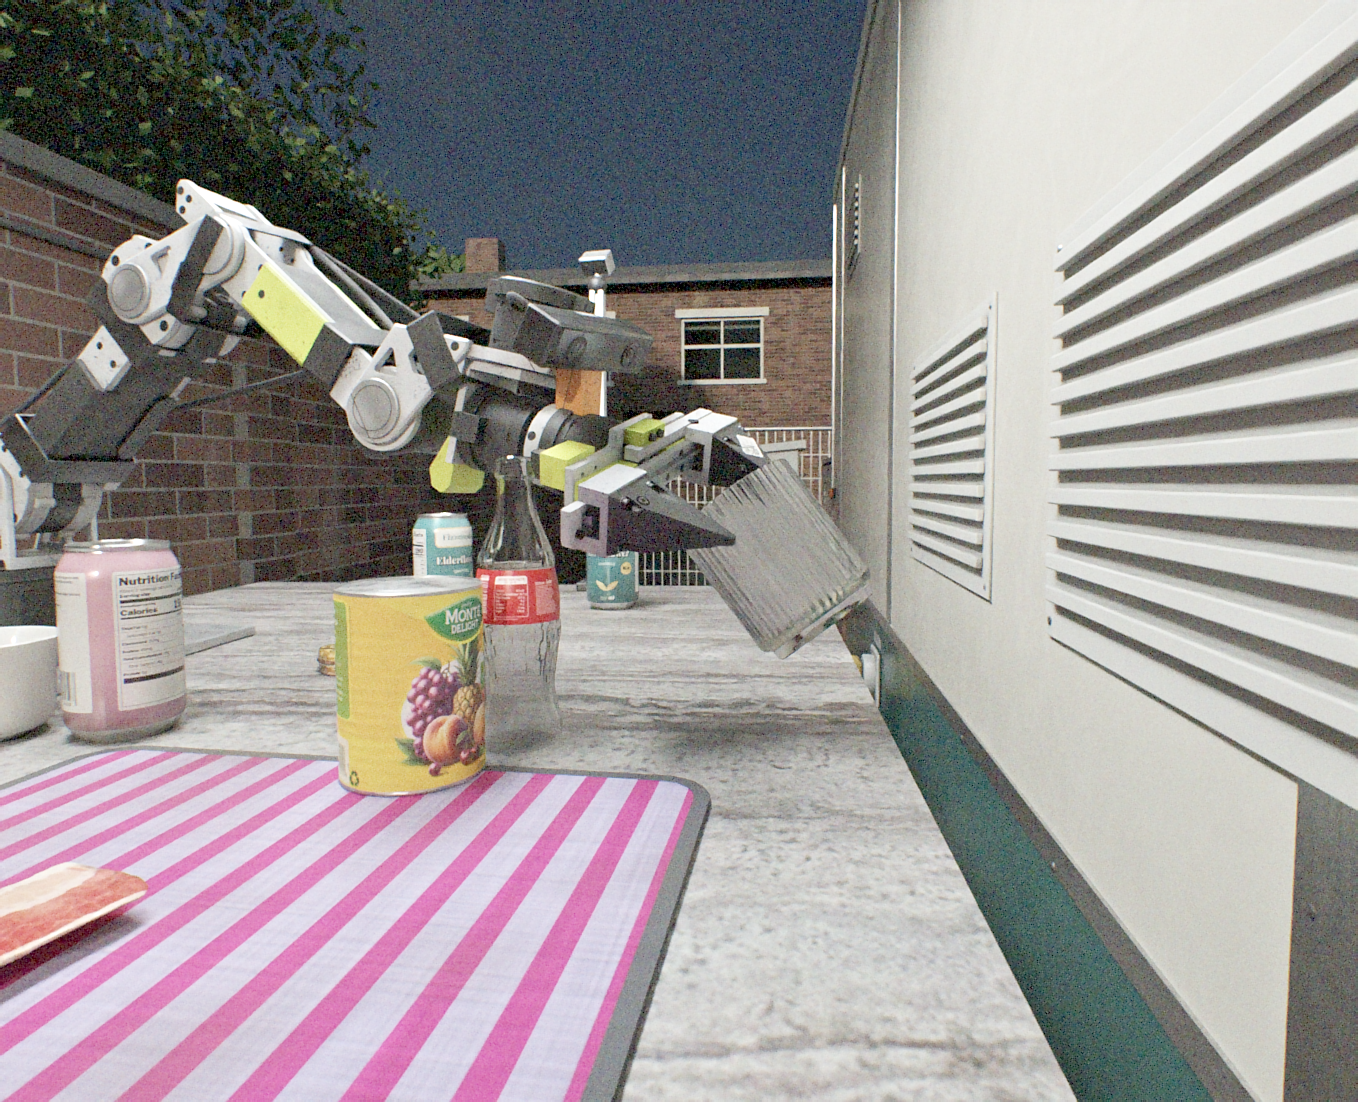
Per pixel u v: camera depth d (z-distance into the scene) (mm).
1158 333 426
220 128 3020
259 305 578
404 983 249
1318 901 307
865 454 1924
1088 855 538
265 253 648
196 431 2257
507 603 458
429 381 539
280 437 2565
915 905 300
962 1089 209
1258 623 329
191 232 585
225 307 630
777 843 351
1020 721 689
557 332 468
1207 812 389
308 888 307
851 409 2299
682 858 330
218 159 3026
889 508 1495
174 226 2139
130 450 703
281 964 259
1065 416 573
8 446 655
